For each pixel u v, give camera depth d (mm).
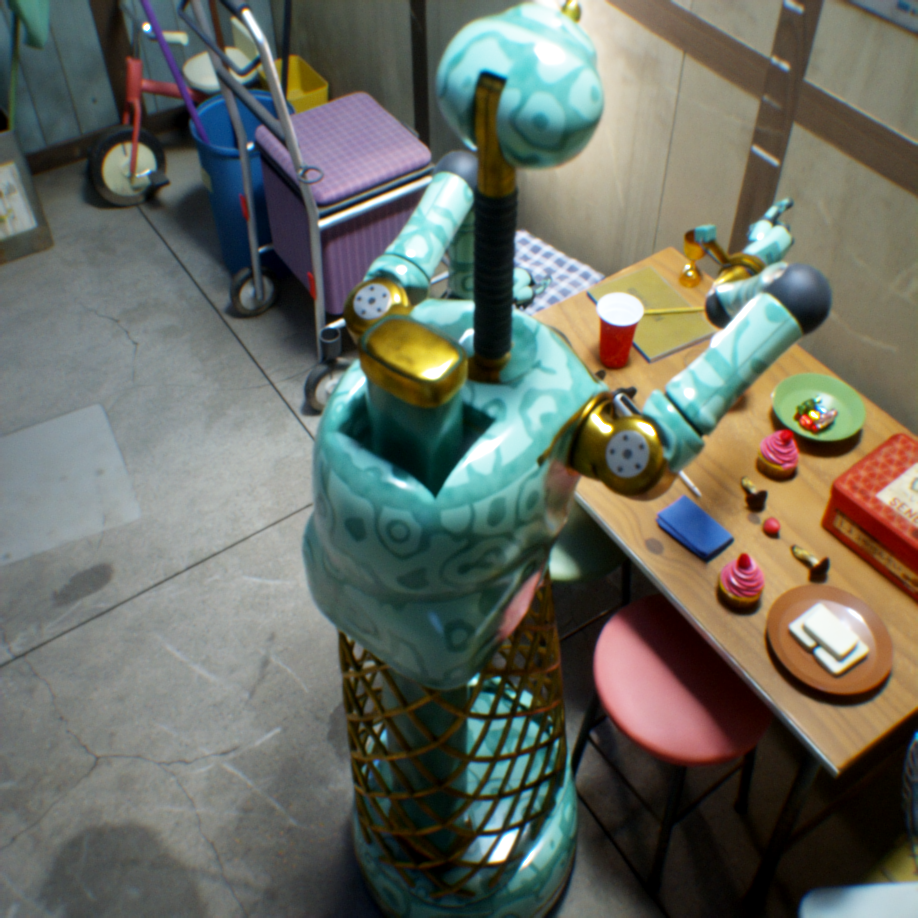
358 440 1157
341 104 2539
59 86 3174
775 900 1836
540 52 935
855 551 1603
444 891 1621
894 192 1649
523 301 1663
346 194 2327
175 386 2675
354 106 2533
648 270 2042
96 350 2765
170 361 2736
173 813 1942
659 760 2001
